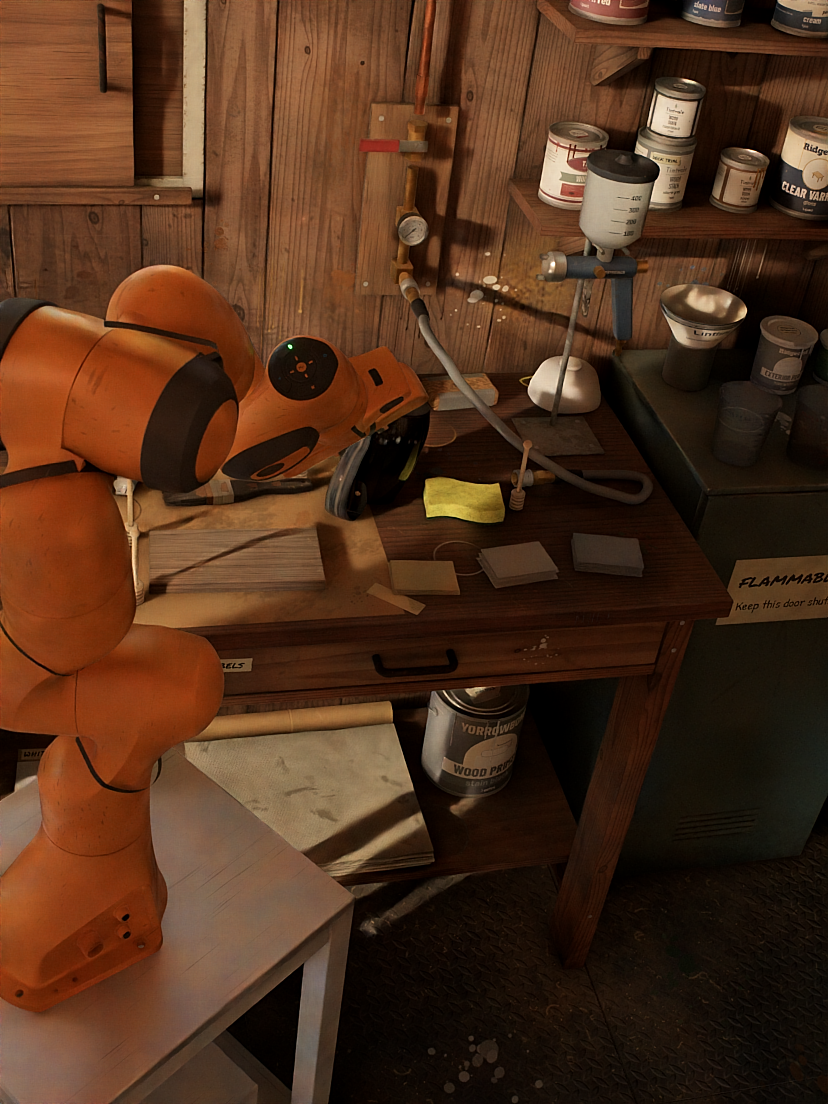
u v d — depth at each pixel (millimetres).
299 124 1805
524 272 2028
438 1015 2123
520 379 2106
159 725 1164
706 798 2282
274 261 1928
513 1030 2114
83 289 1891
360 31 1742
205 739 2275
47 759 1254
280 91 1771
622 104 1886
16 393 949
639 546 1736
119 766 1194
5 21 1623
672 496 1952
